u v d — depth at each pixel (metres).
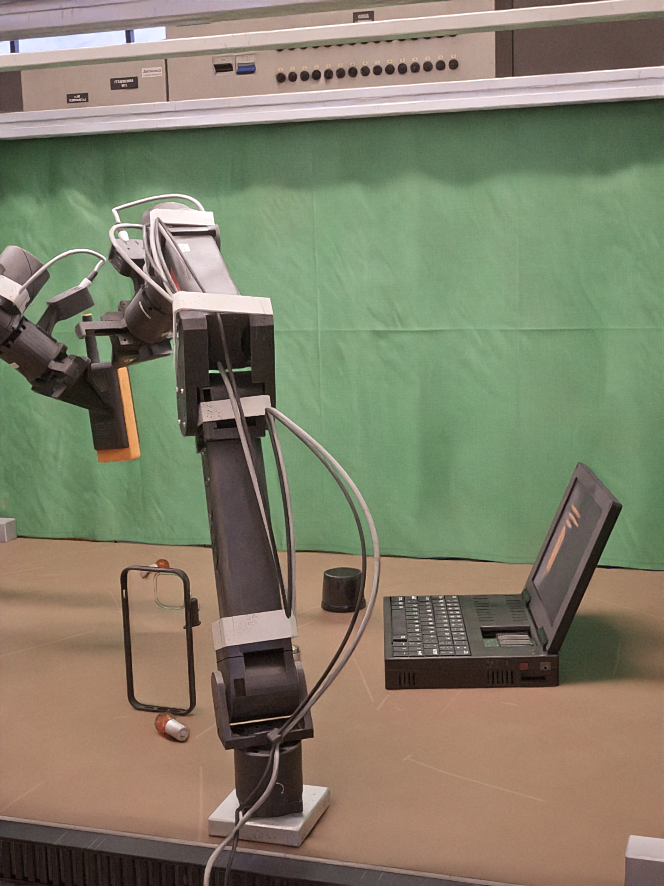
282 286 2.026
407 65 2.845
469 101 1.832
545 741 1.290
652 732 1.304
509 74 2.936
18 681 1.518
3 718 1.402
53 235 2.144
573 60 5.528
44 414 2.200
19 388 2.208
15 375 2.208
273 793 1.102
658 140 1.803
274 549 1.113
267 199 2.006
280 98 1.921
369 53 2.868
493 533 1.979
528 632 1.617
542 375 1.910
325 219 1.989
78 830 1.137
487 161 1.890
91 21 1.004
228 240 2.045
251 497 1.149
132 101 3.076
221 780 1.224
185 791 1.203
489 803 1.156
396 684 1.448
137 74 3.059
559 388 1.910
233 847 1.054
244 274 2.046
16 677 1.532
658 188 1.813
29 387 2.197
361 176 1.957
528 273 1.893
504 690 1.435
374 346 1.998
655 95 1.750
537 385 1.914
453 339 1.959
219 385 1.162
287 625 1.117
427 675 1.445
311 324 2.029
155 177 2.059
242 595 1.127
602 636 1.610
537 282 1.890
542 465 1.932
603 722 1.334
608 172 1.839
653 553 1.904
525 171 1.872
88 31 1.037
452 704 1.398
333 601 1.744
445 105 1.844
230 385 1.158
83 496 2.213
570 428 1.917
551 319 1.895
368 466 2.028
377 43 2.858
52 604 1.833
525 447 1.936
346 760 1.260
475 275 1.929
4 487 2.261
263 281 2.032
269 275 2.027
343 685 1.468
